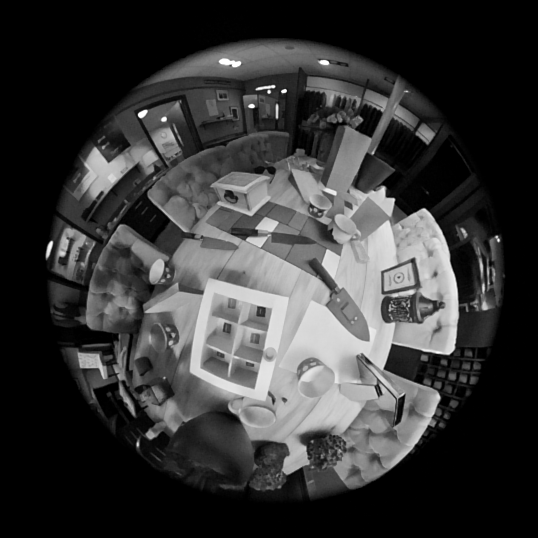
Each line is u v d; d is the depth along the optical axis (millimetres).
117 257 132
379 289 276
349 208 409
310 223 354
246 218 357
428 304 100
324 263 301
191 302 257
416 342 125
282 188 439
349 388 147
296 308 261
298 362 212
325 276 262
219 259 304
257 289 276
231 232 308
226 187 283
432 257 154
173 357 189
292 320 251
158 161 662
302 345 228
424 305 109
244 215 363
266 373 138
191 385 163
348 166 314
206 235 337
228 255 309
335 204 410
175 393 135
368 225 271
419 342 115
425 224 269
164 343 186
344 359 208
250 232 311
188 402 132
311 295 273
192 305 254
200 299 261
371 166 309
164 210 255
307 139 1360
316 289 278
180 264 297
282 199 404
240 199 325
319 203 367
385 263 312
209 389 168
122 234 130
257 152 517
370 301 263
